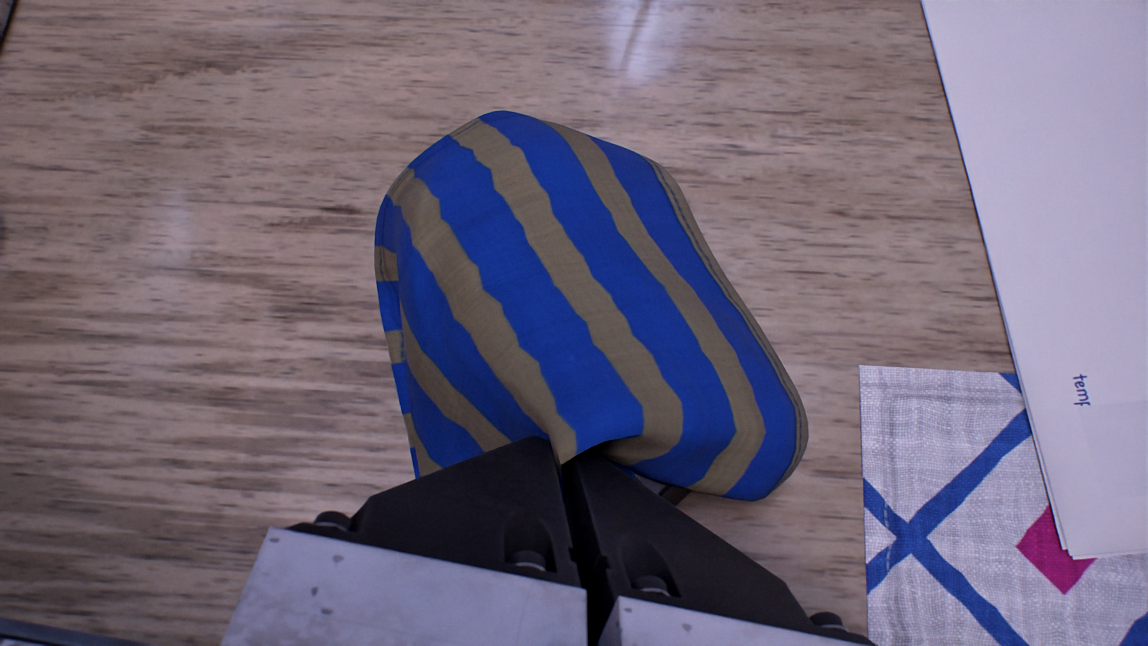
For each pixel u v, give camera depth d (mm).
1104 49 273
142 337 258
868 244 258
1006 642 221
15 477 247
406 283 215
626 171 236
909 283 253
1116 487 230
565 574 121
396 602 105
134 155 278
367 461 244
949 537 230
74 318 261
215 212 270
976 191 260
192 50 290
